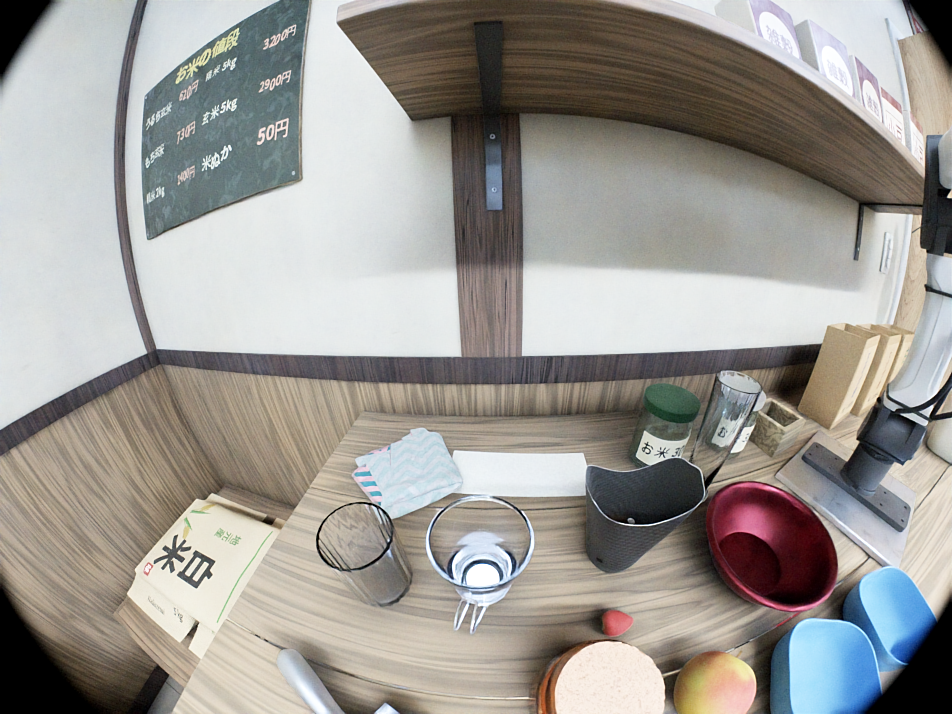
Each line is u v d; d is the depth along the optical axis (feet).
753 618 0.331
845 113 0.296
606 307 1.318
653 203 1.121
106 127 0.742
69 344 0.784
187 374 1.721
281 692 0.252
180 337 1.588
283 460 1.921
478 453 1.262
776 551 0.480
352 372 1.518
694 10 0.299
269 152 1.091
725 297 1.239
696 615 0.421
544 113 1.009
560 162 1.100
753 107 0.554
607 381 1.460
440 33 0.490
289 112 1.014
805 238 1.037
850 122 0.313
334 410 1.655
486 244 1.242
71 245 0.739
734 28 0.293
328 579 0.623
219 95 0.934
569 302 1.323
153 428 1.543
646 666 0.239
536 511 0.927
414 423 1.509
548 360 1.414
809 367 1.334
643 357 1.376
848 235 0.947
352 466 1.160
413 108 0.931
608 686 0.223
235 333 1.519
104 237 1.036
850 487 0.479
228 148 1.069
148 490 1.319
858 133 0.327
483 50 0.562
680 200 1.097
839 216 0.922
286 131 1.052
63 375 0.714
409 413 1.611
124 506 1.017
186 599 0.698
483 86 0.772
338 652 0.406
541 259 1.262
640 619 0.470
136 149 1.017
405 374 1.495
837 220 0.936
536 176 1.131
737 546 0.571
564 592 0.606
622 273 1.254
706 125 0.819
